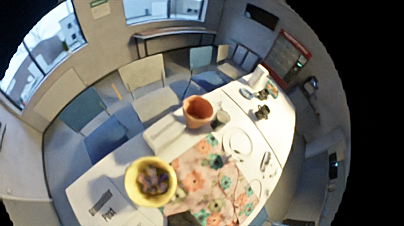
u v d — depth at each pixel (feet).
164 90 3.224
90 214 1.153
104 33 2.907
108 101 4.928
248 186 1.402
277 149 1.659
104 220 1.153
